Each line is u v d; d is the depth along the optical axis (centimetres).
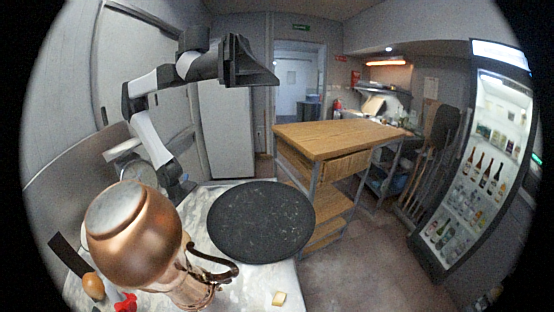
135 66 50.2
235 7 147.5
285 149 96.0
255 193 51.8
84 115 22.7
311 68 437.6
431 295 38.9
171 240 8.7
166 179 37.6
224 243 32.6
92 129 28.4
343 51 211.6
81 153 20.9
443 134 83.6
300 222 40.2
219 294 20.2
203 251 29.5
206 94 151.5
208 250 30.0
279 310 18.3
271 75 24.2
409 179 126.3
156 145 36.8
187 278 11.3
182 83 28.9
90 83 22.5
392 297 56.5
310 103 341.7
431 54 88.0
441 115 79.4
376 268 85.6
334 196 110.1
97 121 30.4
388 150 150.9
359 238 118.1
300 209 45.0
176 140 108.2
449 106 68.6
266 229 37.9
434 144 86.4
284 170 97.0
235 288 22.1
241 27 178.1
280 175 221.9
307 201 47.4
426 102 89.7
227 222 39.2
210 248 30.7
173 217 10.5
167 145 94.1
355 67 227.9
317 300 70.6
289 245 33.3
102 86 29.9
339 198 107.6
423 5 47.1
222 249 30.3
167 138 96.1
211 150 180.8
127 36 34.8
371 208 152.6
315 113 328.4
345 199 106.1
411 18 69.5
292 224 39.6
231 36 20.0
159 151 37.3
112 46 27.6
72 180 15.1
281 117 490.2
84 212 18.2
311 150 65.2
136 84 27.1
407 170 134.9
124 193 8.2
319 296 73.4
